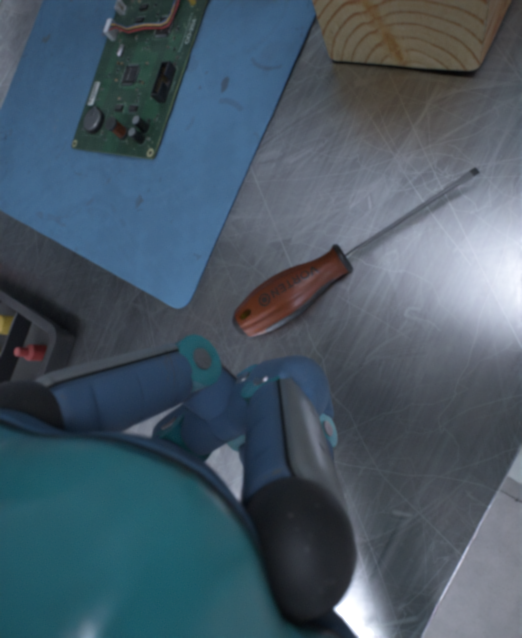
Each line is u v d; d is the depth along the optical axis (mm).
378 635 164
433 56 181
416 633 158
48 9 376
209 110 254
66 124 331
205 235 240
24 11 403
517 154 167
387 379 178
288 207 217
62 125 334
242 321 193
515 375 155
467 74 182
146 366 75
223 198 237
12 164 364
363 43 193
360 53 201
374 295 187
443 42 171
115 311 271
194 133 257
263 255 220
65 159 324
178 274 246
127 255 271
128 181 282
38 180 339
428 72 191
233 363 219
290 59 229
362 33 188
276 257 216
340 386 188
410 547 164
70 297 297
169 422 104
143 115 280
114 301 273
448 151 180
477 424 159
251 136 234
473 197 172
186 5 275
